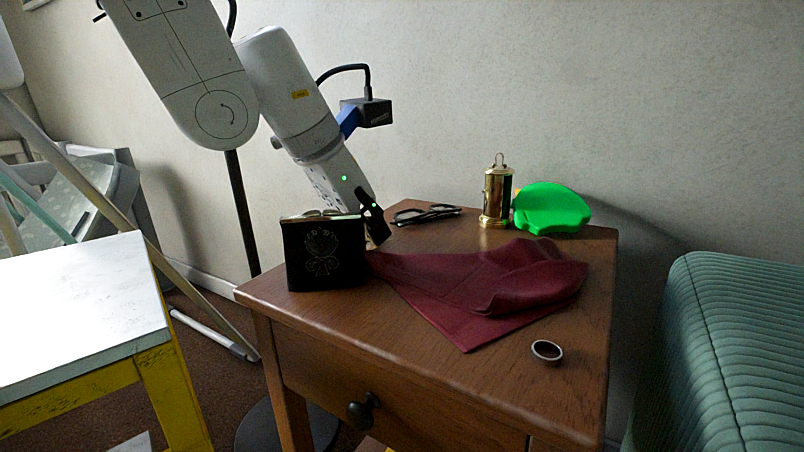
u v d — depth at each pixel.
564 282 0.390
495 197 0.579
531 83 0.603
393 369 0.320
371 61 0.754
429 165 0.761
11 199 1.939
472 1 0.610
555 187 0.603
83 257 0.487
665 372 0.384
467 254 0.483
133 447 0.593
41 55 1.714
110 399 0.999
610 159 0.577
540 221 0.552
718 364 0.291
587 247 0.512
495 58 0.620
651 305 0.617
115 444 0.868
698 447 0.260
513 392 0.275
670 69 0.501
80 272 0.444
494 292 0.379
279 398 0.497
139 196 1.401
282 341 0.442
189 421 0.369
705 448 0.249
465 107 0.678
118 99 1.434
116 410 0.963
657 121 0.528
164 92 0.281
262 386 1.023
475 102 0.664
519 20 0.581
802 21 0.423
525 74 0.603
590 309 0.372
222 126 0.308
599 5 0.520
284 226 0.426
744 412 0.242
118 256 0.486
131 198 0.903
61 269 0.454
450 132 0.711
